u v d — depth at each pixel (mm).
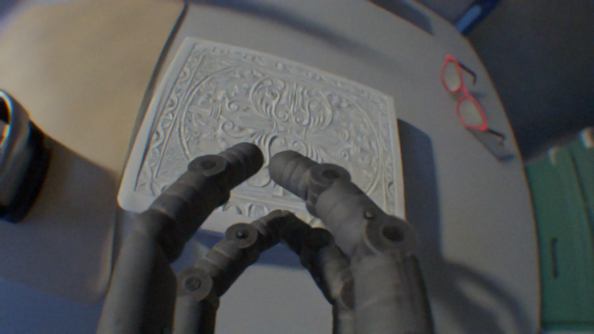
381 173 188
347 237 73
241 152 103
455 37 481
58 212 118
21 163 110
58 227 115
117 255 129
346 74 258
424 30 406
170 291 53
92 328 101
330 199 82
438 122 287
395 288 50
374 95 221
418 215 219
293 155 102
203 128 156
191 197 77
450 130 291
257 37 239
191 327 70
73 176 132
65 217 120
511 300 228
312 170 93
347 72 260
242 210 145
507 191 305
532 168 894
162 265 55
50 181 122
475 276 218
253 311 146
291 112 182
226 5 247
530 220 316
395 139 207
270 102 180
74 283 107
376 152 194
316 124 185
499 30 497
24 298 84
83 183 134
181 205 73
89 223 127
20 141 87
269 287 156
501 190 297
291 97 188
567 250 603
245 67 185
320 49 261
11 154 79
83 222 125
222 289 92
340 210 78
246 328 140
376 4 374
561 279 591
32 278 92
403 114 265
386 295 50
